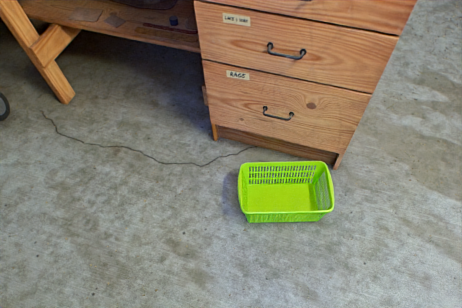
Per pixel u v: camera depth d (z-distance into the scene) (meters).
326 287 1.052
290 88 0.960
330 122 1.031
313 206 1.191
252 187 1.231
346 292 1.044
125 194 1.223
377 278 1.065
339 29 0.761
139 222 1.167
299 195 1.213
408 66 1.549
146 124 1.387
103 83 1.508
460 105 1.427
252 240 1.132
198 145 1.332
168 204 1.202
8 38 1.670
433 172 1.261
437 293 1.041
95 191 1.230
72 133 1.366
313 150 1.240
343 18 0.736
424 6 1.777
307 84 0.928
